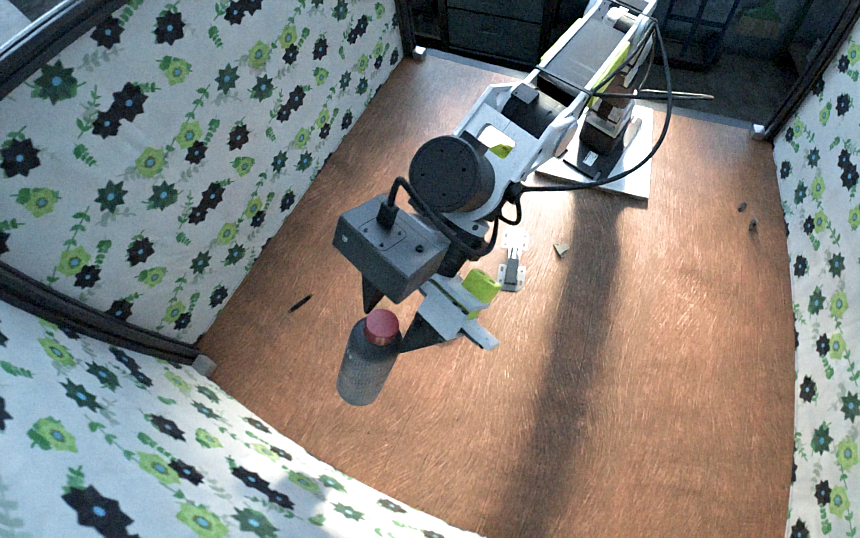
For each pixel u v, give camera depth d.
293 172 0.677
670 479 0.275
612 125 0.691
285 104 0.633
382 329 0.288
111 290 0.309
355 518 0.205
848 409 0.220
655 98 0.381
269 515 0.152
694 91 1.816
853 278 0.344
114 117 0.333
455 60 1.055
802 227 0.523
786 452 0.254
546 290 0.559
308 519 0.171
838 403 0.241
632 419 0.364
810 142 0.593
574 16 2.295
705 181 0.701
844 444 0.188
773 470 0.239
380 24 0.911
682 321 0.480
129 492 0.091
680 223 0.633
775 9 1.795
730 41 2.010
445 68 1.026
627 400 0.390
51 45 0.244
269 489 0.193
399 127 0.868
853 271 0.351
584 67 0.405
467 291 0.301
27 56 0.224
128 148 0.352
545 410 0.394
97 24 0.307
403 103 0.928
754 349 0.408
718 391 0.369
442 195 0.269
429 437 0.365
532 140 0.317
